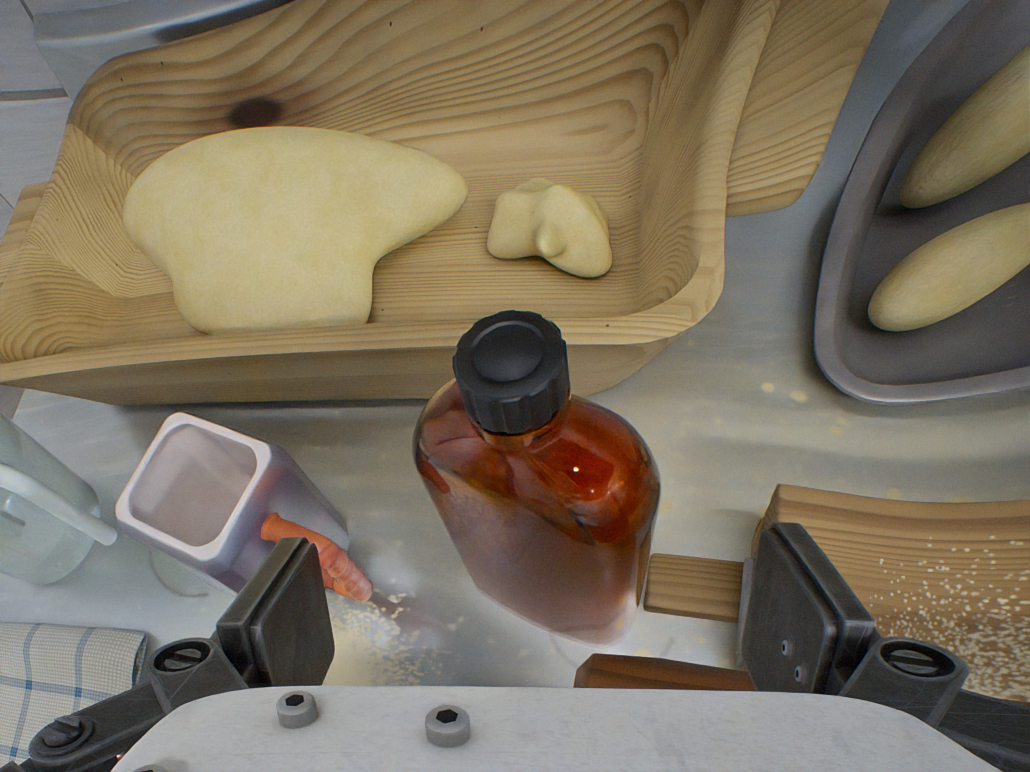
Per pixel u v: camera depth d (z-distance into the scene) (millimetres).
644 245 376
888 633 249
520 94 422
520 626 379
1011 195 352
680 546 362
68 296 498
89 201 500
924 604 247
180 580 462
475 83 424
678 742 65
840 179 383
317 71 444
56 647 462
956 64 366
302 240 406
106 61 517
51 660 462
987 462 320
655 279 349
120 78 487
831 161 387
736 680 218
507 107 430
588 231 368
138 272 536
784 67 299
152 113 498
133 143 514
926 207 362
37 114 602
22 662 474
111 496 502
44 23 526
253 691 86
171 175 410
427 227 410
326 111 464
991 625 239
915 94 358
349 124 469
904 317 329
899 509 258
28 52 561
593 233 368
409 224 404
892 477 331
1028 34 369
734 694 73
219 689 99
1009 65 338
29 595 505
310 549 139
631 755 64
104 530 432
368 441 442
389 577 412
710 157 298
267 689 86
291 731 75
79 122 491
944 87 368
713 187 293
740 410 368
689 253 296
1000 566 243
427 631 396
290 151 386
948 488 322
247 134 398
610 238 403
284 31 434
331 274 412
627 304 384
